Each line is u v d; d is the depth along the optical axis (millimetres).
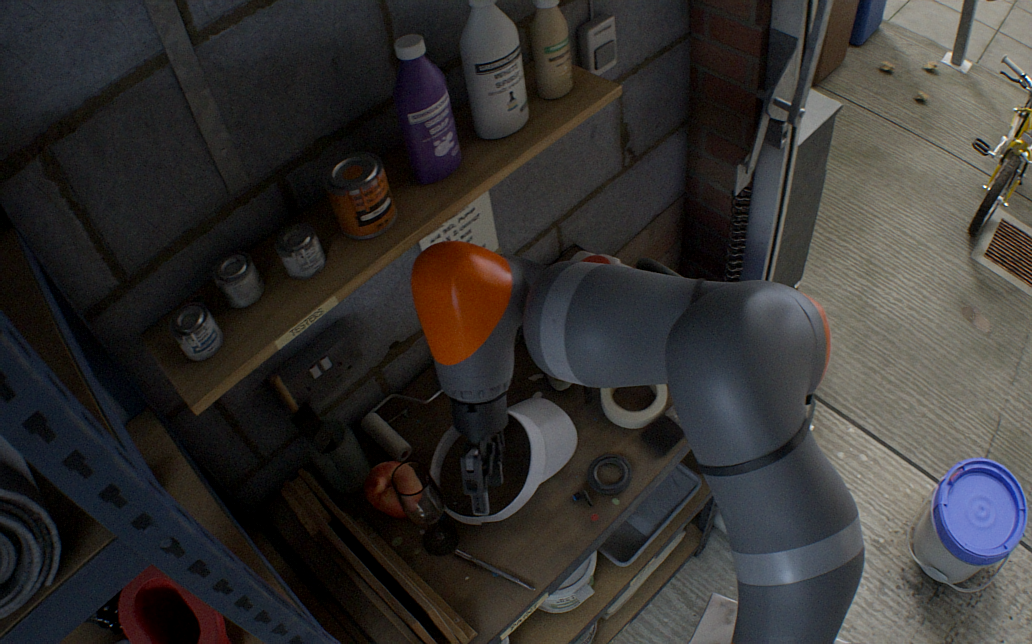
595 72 1211
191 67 731
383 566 885
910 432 2052
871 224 2614
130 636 620
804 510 603
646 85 1389
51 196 683
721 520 1920
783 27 1251
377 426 1241
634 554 1454
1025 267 2375
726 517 656
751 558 638
